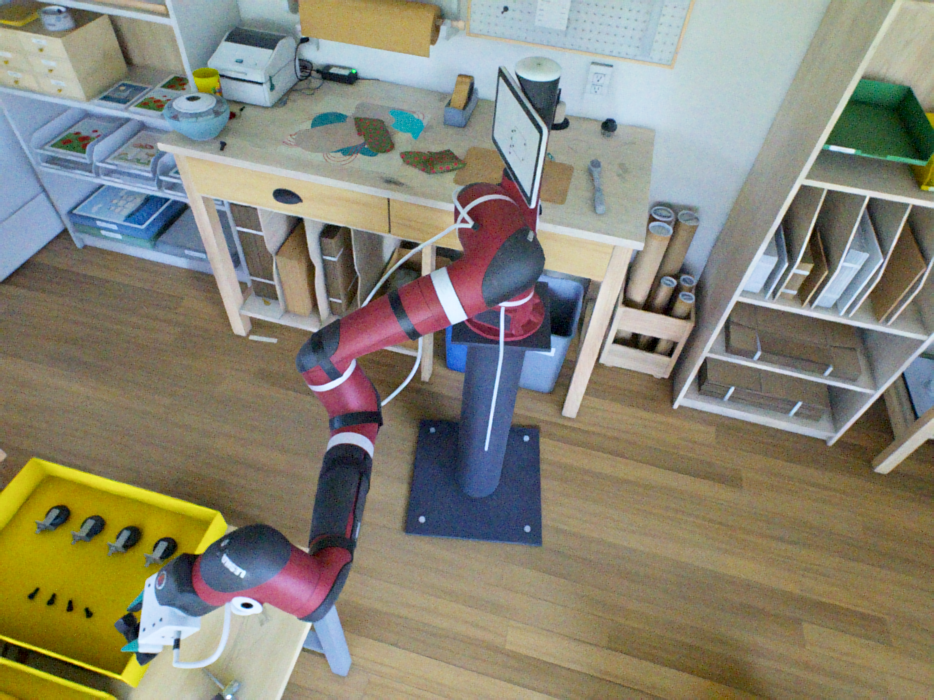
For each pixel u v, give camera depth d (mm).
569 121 2080
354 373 1159
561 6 1828
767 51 1823
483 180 1801
